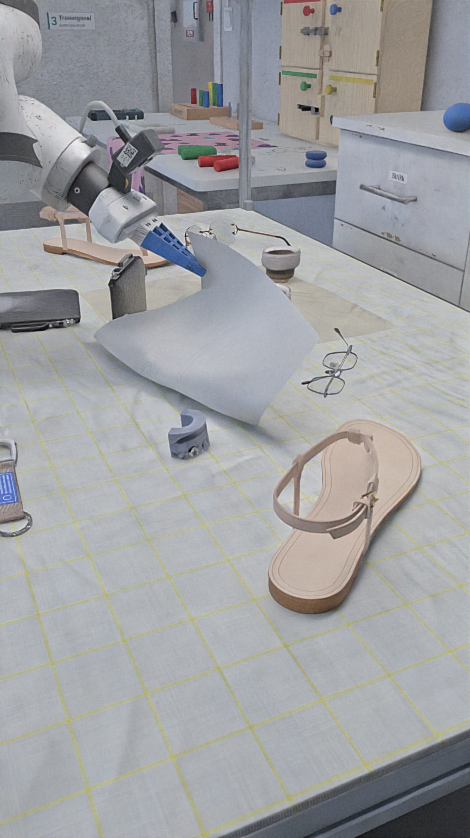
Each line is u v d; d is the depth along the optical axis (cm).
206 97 277.6
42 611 47.1
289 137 232.9
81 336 89.4
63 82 381.4
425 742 38.5
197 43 741.3
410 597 48.2
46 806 35.4
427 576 50.1
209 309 76.6
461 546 53.0
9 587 49.2
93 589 49.0
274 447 65.6
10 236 132.6
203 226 139.2
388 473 59.9
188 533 54.4
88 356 83.9
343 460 61.6
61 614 46.9
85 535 54.2
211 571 50.6
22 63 67.4
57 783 36.4
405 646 44.4
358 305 99.3
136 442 66.4
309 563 49.2
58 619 46.5
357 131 150.4
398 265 147.9
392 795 38.1
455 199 128.6
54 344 87.1
